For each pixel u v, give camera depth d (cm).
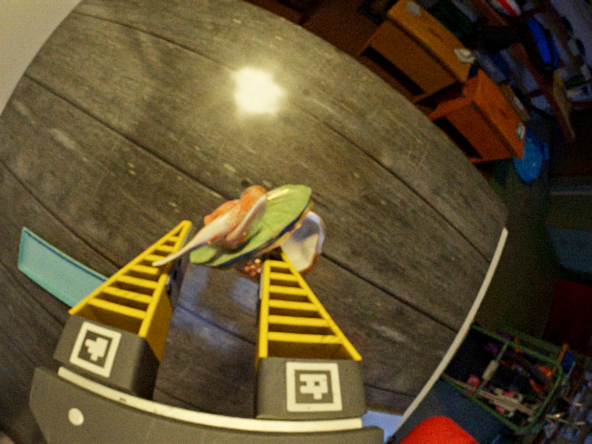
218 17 38.3
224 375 43.3
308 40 42.5
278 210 12.8
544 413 53.7
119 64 34.9
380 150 46.8
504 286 169.8
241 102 41.0
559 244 178.6
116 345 7.3
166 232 39.9
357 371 8.7
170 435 5.1
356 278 47.3
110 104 35.6
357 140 45.7
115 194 37.4
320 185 44.8
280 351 10.0
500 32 67.8
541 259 186.3
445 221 51.2
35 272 33.1
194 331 41.8
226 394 43.6
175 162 39.4
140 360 7.4
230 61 39.9
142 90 36.8
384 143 46.9
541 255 185.7
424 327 52.0
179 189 39.9
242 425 7.1
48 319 34.5
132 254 38.8
